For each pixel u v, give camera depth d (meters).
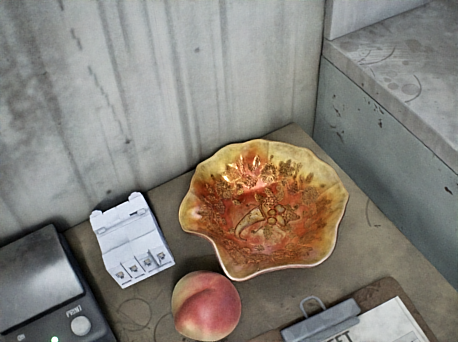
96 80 0.578
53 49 0.521
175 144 0.723
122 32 0.554
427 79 0.664
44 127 0.581
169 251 0.650
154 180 0.750
